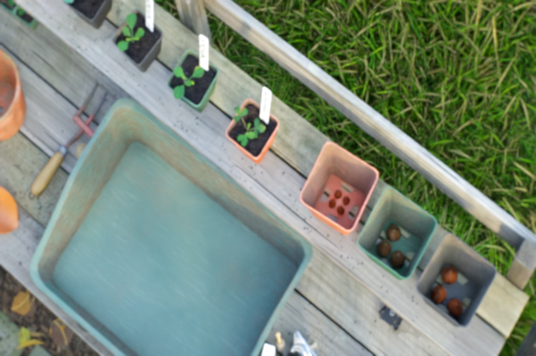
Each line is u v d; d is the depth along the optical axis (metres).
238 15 2.475
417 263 2.308
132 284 2.788
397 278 2.397
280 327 2.738
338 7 3.857
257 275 2.773
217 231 2.810
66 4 2.565
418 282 2.301
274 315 2.582
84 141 2.903
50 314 3.650
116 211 2.842
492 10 3.758
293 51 2.442
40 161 2.897
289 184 2.488
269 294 2.758
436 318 2.386
